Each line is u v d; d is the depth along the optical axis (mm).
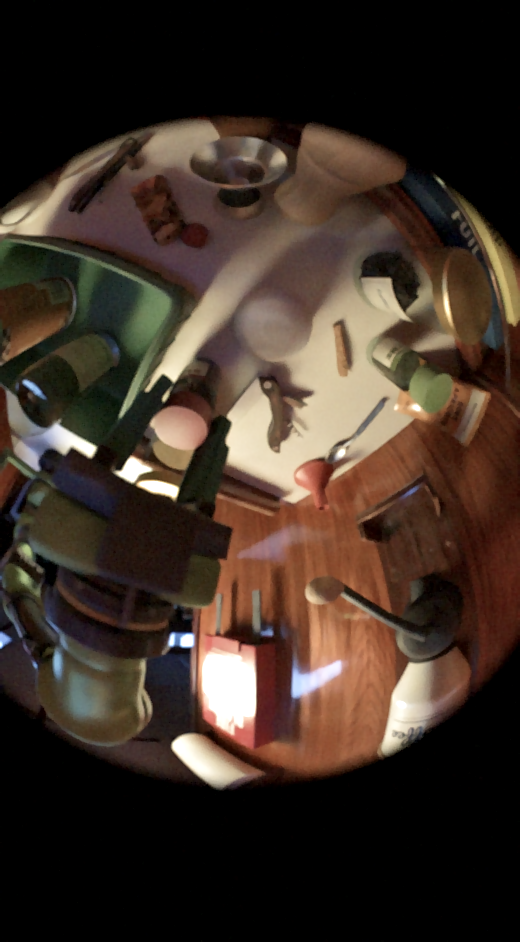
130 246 96
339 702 85
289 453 296
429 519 159
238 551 482
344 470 326
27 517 285
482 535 88
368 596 184
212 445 131
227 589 436
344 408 234
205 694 200
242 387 219
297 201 54
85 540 56
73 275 98
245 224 91
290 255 113
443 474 169
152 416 108
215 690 197
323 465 298
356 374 198
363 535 161
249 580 394
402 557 168
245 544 473
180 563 60
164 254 110
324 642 185
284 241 103
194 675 303
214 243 106
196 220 86
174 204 64
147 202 52
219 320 165
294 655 202
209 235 100
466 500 126
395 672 73
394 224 53
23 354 130
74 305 123
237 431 266
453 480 153
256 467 319
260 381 194
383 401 221
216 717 133
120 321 152
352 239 87
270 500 364
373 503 254
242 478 341
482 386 111
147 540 56
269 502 359
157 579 53
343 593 128
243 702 144
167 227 80
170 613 69
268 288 109
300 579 295
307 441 277
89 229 63
